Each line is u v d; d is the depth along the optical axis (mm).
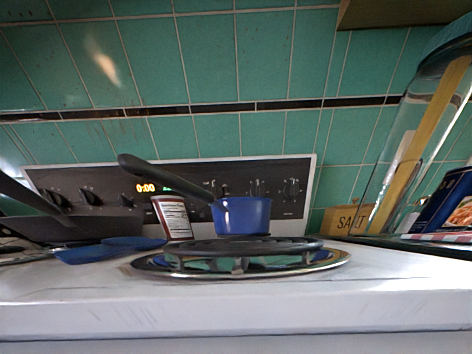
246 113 366
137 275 124
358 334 118
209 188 408
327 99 353
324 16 288
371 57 317
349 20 284
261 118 372
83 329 97
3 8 280
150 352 108
